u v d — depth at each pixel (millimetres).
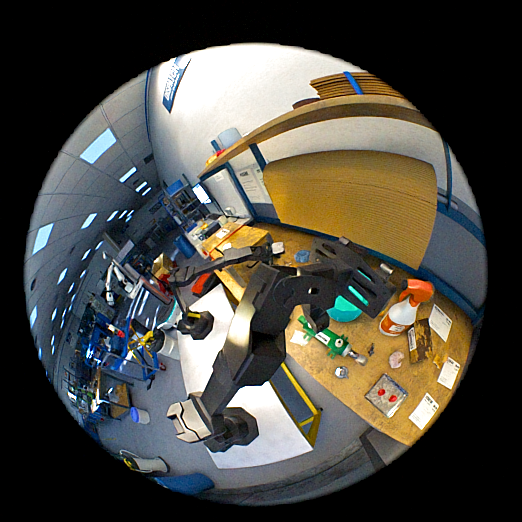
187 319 719
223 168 873
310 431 350
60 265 1180
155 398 1297
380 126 127
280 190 454
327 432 548
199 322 755
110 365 2398
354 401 246
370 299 131
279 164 390
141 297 3990
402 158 105
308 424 679
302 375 1030
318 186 324
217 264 547
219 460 220
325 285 130
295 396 918
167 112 577
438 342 153
